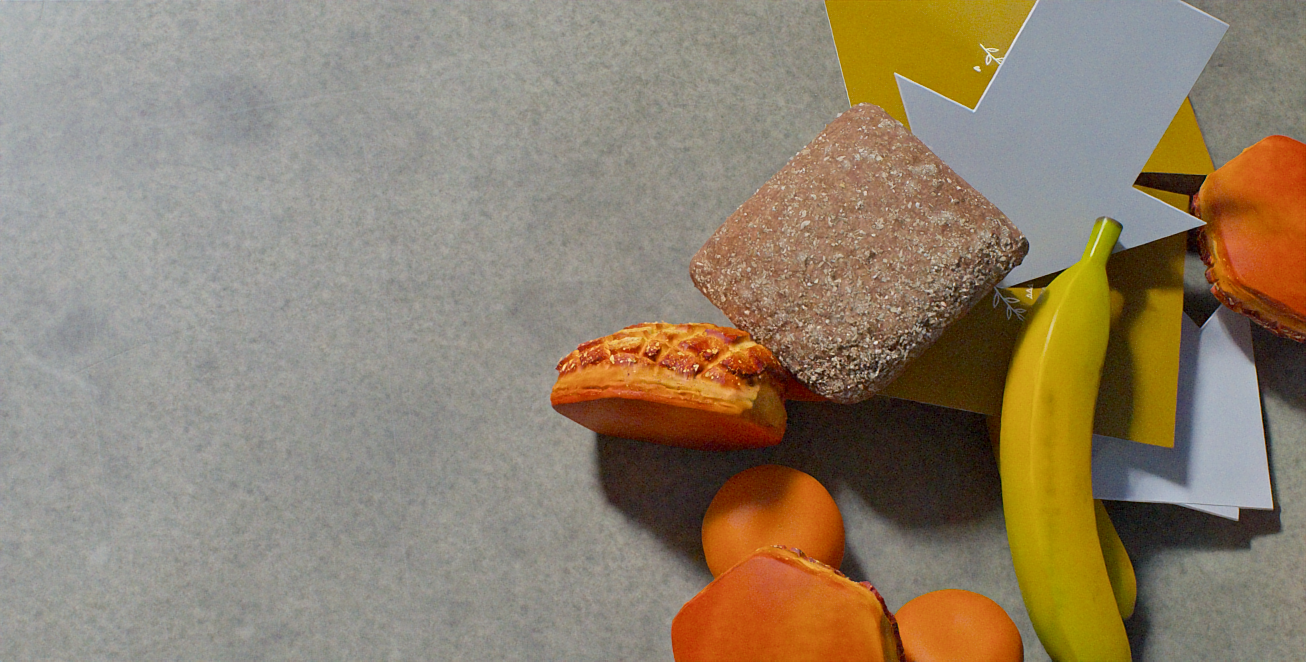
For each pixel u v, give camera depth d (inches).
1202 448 36.75
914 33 38.18
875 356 34.00
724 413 33.25
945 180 34.19
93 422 34.84
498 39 37.90
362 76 37.32
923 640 34.22
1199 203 37.12
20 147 36.05
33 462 34.51
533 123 37.52
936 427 36.91
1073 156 35.39
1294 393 38.07
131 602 34.08
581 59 38.01
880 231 33.98
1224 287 36.56
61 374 35.00
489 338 36.23
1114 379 36.04
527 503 35.48
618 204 37.29
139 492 34.61
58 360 35.06
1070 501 34.36
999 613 34.60
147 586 34.19
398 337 36.01
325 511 34.96
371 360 35.82
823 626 32.97
